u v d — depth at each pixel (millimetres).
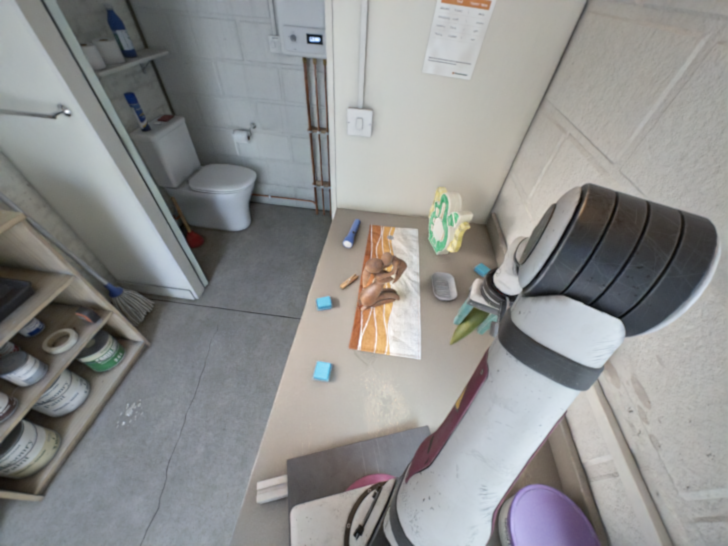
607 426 484
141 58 1690
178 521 1163
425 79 867
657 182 469
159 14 1759
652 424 430
